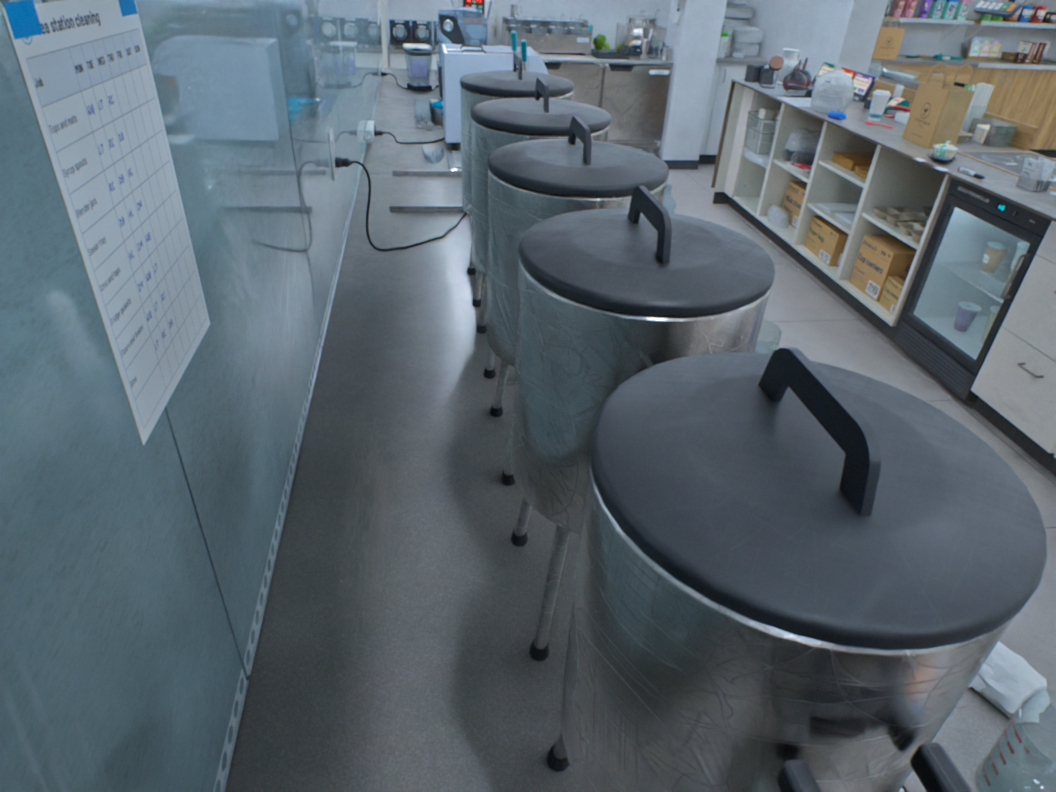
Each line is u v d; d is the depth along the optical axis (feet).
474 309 5.321
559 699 2.587
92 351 1.500
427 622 2.853
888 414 1.375
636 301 1.854
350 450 3.786
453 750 2.405
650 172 2.902
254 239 2.975
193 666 2.034
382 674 2.641
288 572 3.042
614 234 2.174
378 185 7.888
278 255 3.450
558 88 4.596
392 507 3.421
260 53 3.232
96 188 1.543
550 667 2.701
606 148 3.123
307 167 4.441
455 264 6.050
